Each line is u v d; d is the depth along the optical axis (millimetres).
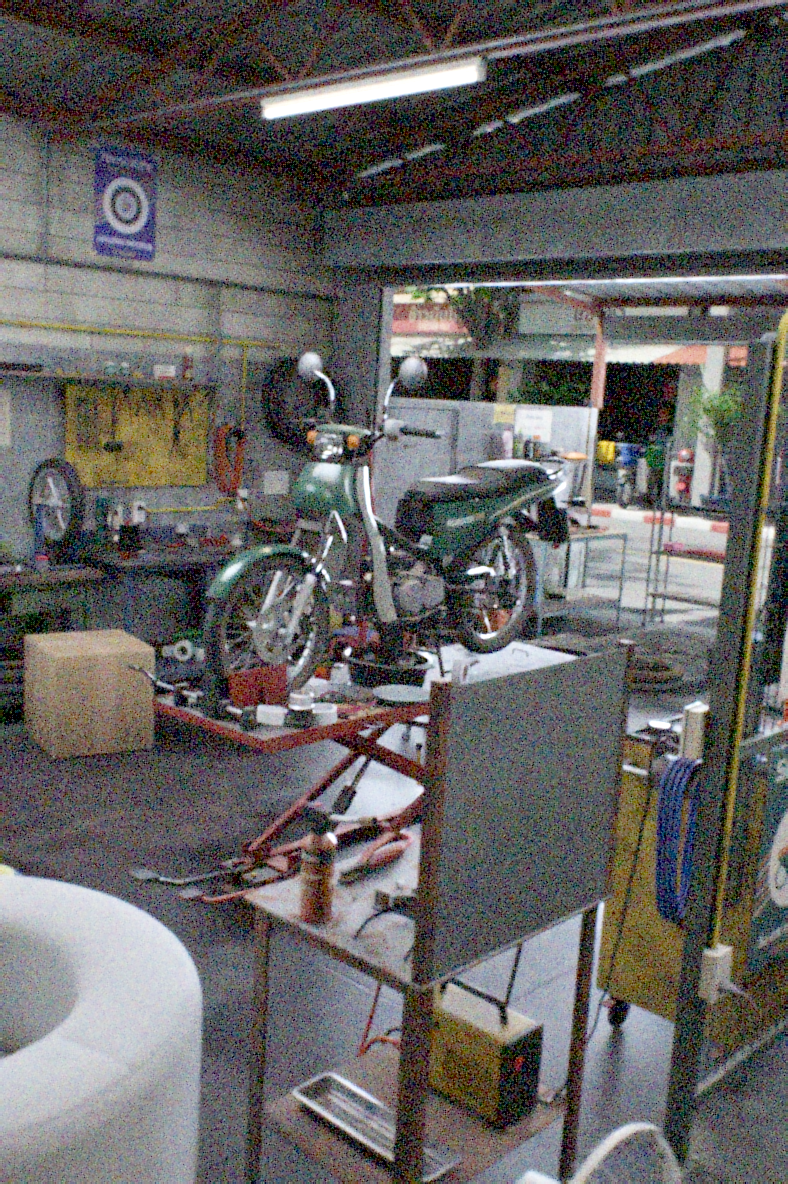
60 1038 2039
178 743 6011
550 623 9837
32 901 2552
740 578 2625
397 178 6941
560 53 6039
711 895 2763
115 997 2172
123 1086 1948
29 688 5923
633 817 3354
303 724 3884
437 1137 2457
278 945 3904
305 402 7943
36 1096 1867
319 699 4250
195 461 7310
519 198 6438
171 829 4857
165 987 2225
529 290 22167
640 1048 3404
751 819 3100
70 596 6260
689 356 19006
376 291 7667
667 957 3314
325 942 2284
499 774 2154
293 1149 2864
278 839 4816
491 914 2206
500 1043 2461
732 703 2685
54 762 5608
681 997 2820
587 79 6465
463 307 21234
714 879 2761
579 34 3969
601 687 2364
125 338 6861
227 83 6131
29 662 5903
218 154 7057
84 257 6587
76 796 5173
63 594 6227
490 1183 2782
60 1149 1837
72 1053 1988
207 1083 3113
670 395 21652
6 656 6469
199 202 7088
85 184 6523
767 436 2582
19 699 6140
